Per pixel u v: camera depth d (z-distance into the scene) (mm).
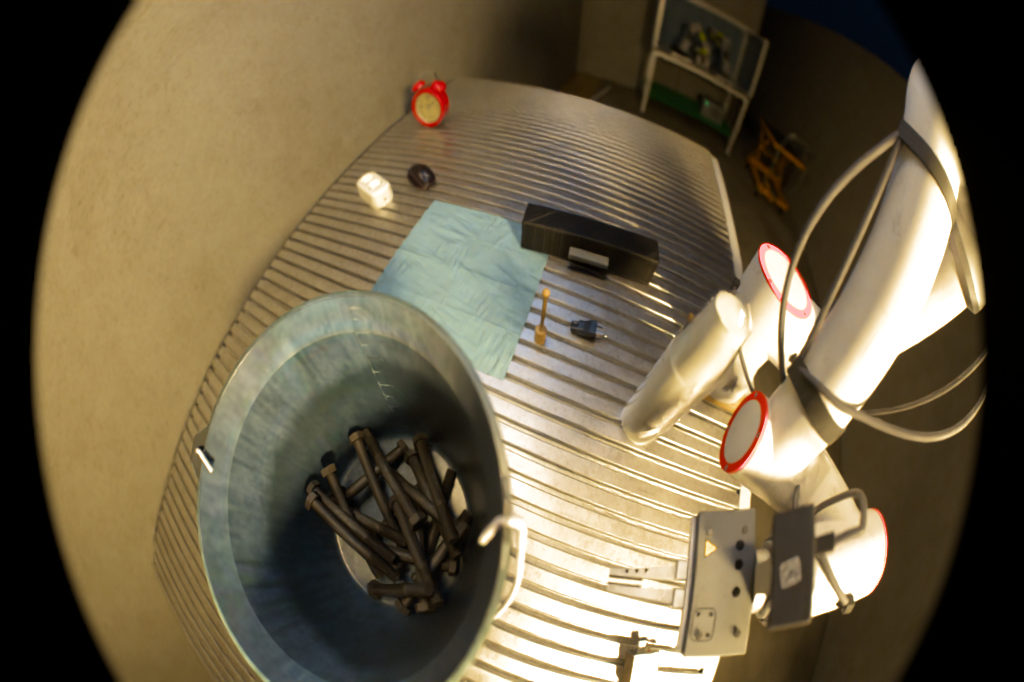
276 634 162
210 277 508
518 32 1612
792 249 2071
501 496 195
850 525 115
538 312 553
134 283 268
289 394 291
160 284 351
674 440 444
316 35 509
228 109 381
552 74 2628
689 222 679
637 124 924
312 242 638
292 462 313
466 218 651
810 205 1955
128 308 260
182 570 281
